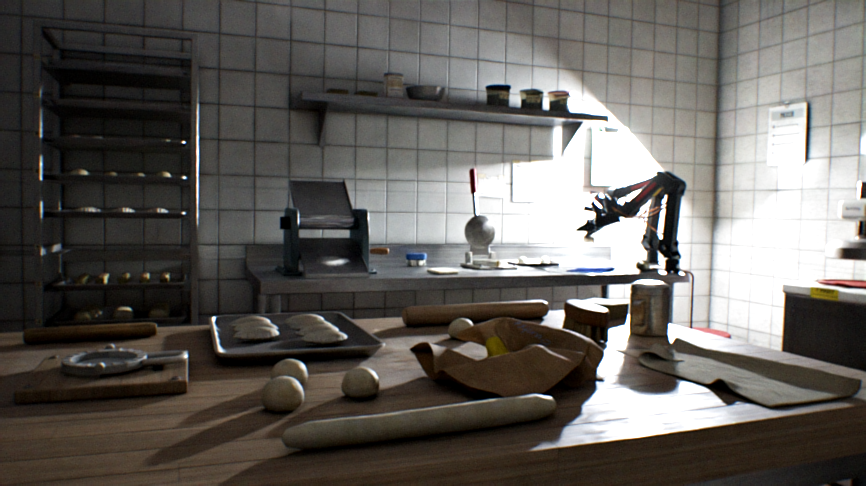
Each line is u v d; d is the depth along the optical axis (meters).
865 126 2.940
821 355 2.649
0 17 2.532
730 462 0.705
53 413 0.693
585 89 3.473
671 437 0.674
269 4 2.889
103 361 0.843
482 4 3.242
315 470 0.561
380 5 3.064
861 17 2.949
